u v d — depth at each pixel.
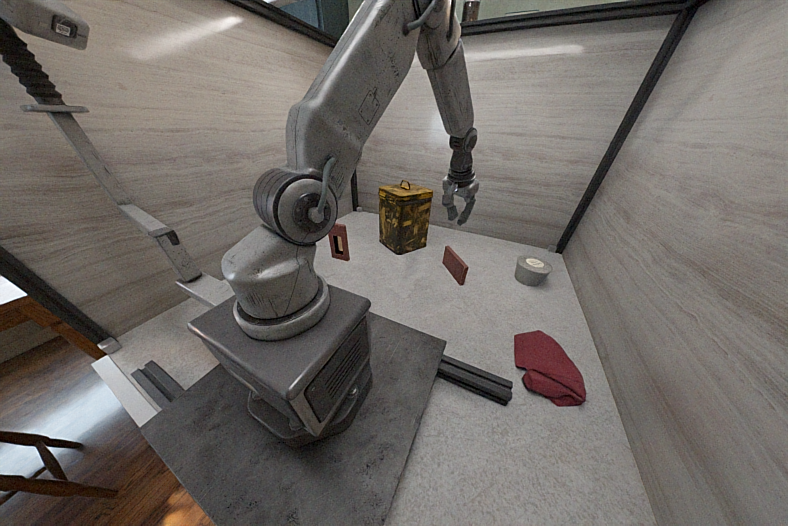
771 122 0.297
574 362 0.514
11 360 1.246
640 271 0.474
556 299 0.710
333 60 0.207
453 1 0.230
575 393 0.431
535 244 1.028
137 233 0.534
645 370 0.390
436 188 1.104
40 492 0.633
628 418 0.393
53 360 1.256
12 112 0.349
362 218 1.292
